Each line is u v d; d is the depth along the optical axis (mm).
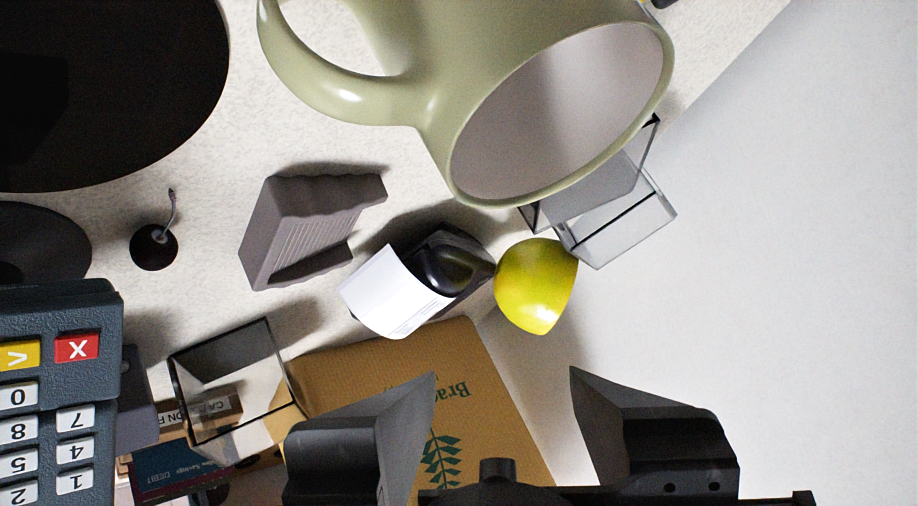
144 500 562
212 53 297
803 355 525
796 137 521
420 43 230
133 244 361
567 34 205
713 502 182
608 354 667
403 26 238
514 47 208
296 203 385
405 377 643
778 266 537
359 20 265
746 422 563
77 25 258
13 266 337
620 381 658
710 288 582
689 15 446
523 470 633
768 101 537
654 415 191
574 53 298
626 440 191
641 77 268
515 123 306
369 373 630
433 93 223
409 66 227
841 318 502
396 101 220
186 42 286
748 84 548
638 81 270
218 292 464
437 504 173
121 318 285
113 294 285
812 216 515
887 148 473
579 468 704
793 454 534
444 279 485
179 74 298
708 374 587
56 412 283
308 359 612
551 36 206
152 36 277
